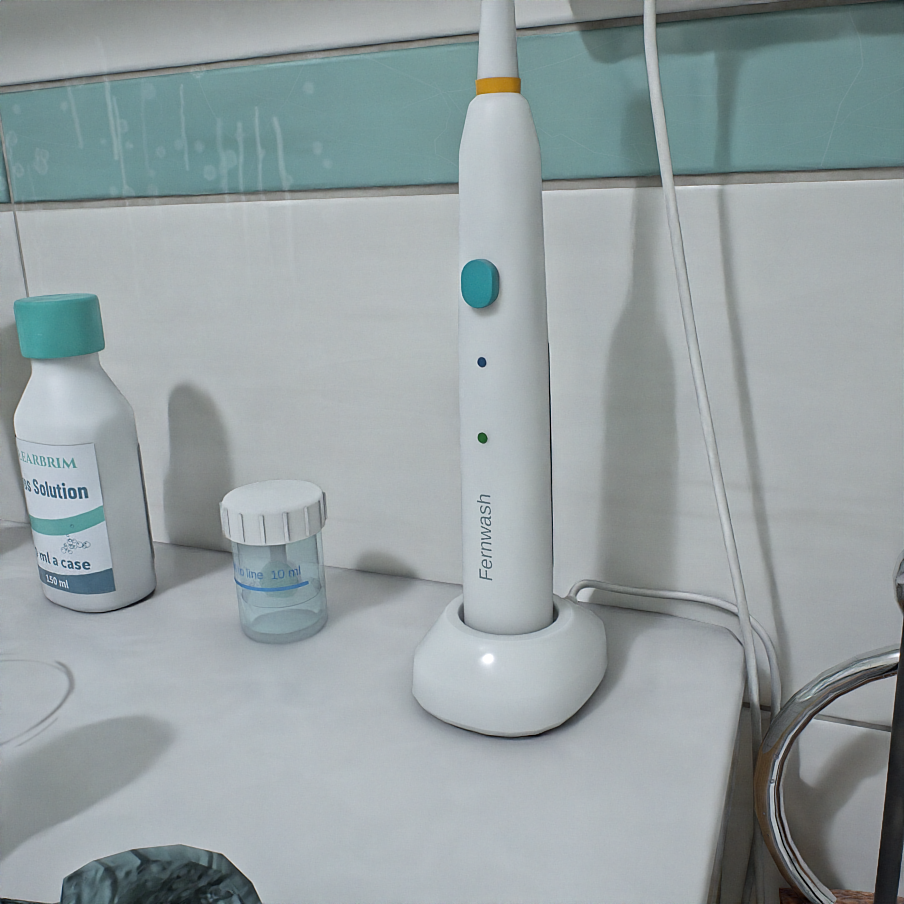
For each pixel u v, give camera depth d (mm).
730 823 372
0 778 266
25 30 400
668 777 256
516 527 275
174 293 408
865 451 312
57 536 364
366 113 349
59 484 355
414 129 343
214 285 398
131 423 367
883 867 281
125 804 252
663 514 347
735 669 311
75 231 420
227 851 233
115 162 401
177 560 425
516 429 267
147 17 375
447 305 358
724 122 301
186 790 258
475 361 264
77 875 156
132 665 329
